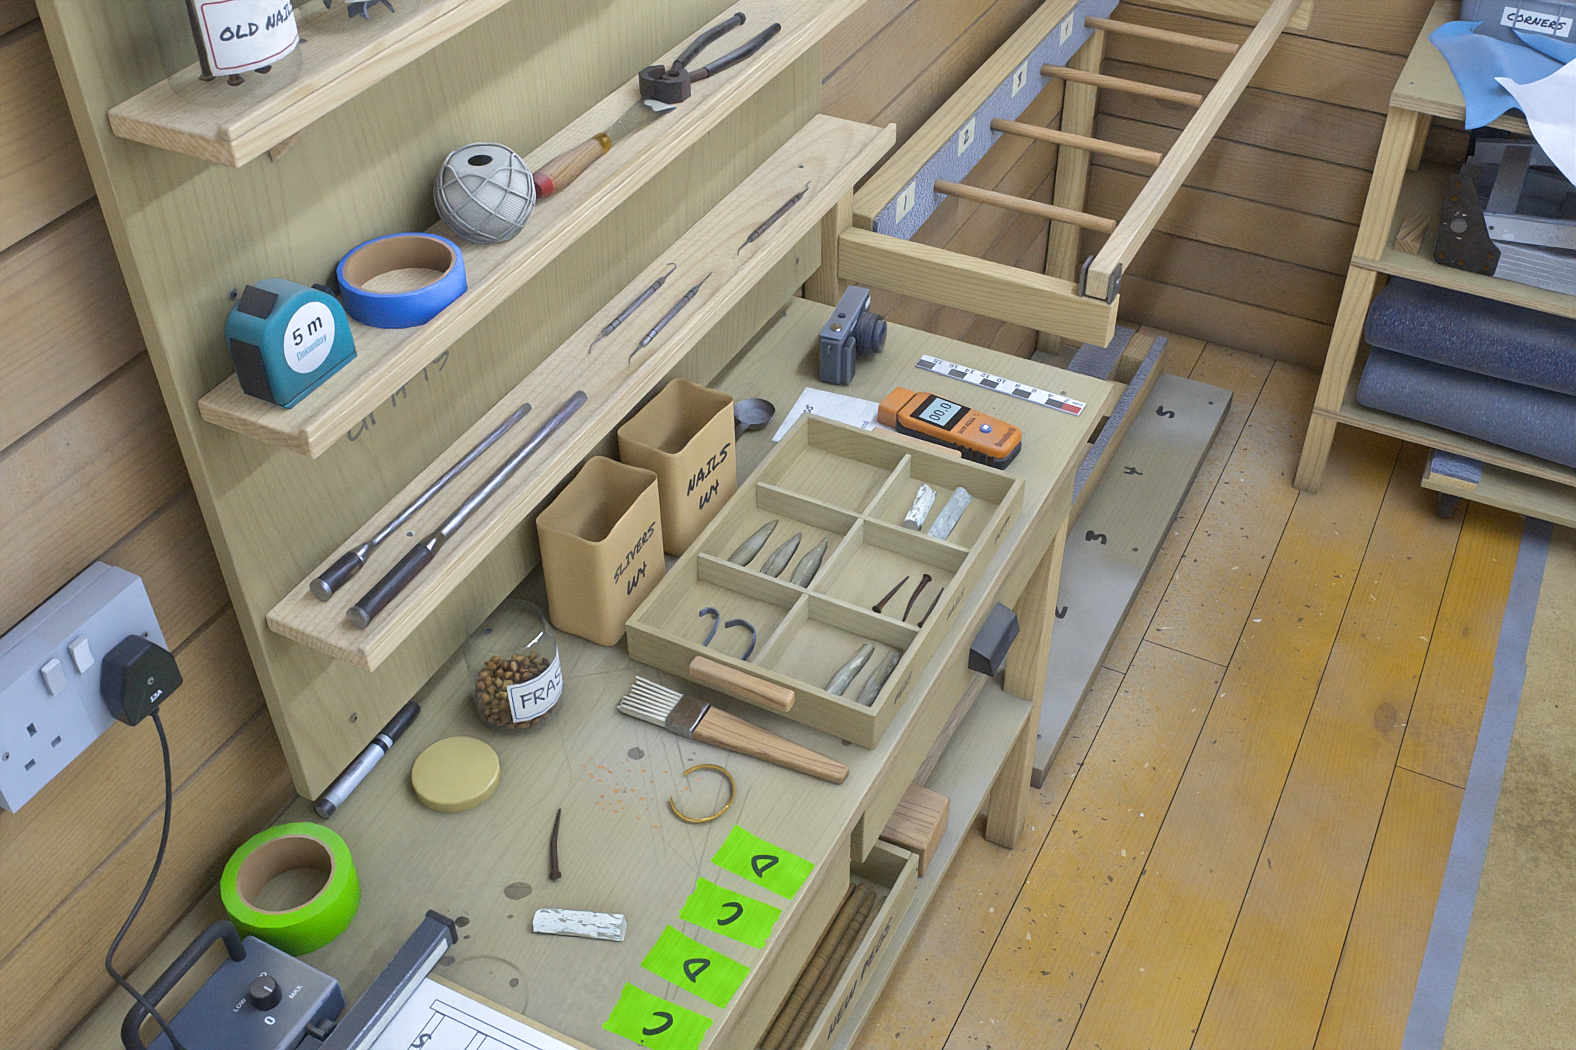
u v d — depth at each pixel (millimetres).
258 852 1213
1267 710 2437
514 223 1100
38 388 936
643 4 1308
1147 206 1851
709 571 1482
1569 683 2471
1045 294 1792
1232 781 2328
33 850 1045
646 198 1412
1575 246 2370
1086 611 2548
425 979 1162
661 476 1468
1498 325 2522
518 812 1289
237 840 1249
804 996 1670
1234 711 2436
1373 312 2597
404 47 910
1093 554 2655
